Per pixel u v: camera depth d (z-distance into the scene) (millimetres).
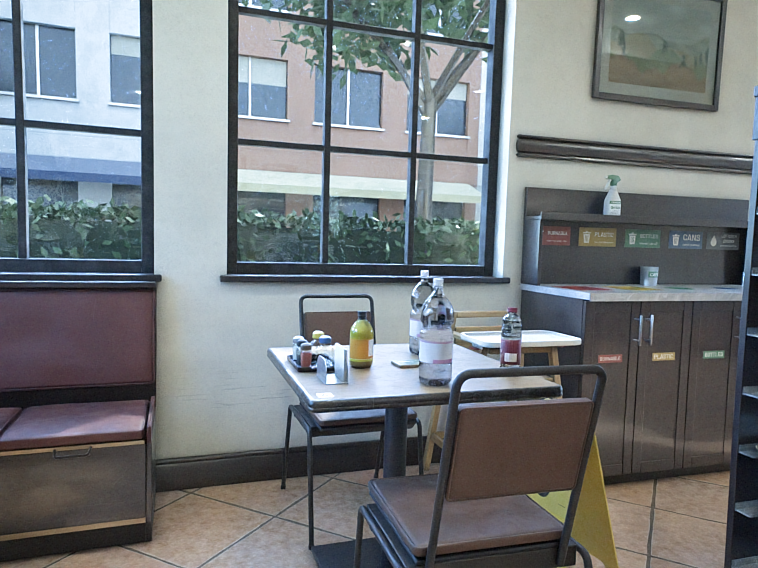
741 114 3492
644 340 2725
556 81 3084
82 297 2391
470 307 3033
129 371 2444
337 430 2241
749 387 1610
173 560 2061
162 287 2551
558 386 1701
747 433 1624
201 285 2601
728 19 3403
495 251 3150
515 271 3100
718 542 2309
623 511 2542
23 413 2254
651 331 2684
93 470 2068
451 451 1194
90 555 2084
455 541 1315
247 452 2714
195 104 2534
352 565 2010
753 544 1663
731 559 1641
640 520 2465
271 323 2713
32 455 2004
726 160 3454
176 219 2547
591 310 2624
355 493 2632
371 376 1752
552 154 3101
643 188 3316
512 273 3095
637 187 3302
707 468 3009
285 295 2723
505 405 1186
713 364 2878
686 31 3303
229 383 2675
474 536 1335
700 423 2882
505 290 3090
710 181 3461
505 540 1338
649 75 3250
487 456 1208
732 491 1633
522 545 1364
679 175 3387
